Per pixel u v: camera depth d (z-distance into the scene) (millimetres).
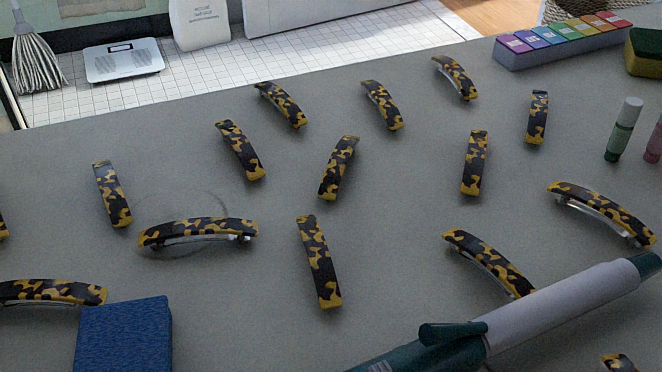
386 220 501
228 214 506
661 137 540
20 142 581
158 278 452
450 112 625
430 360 352
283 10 2552
